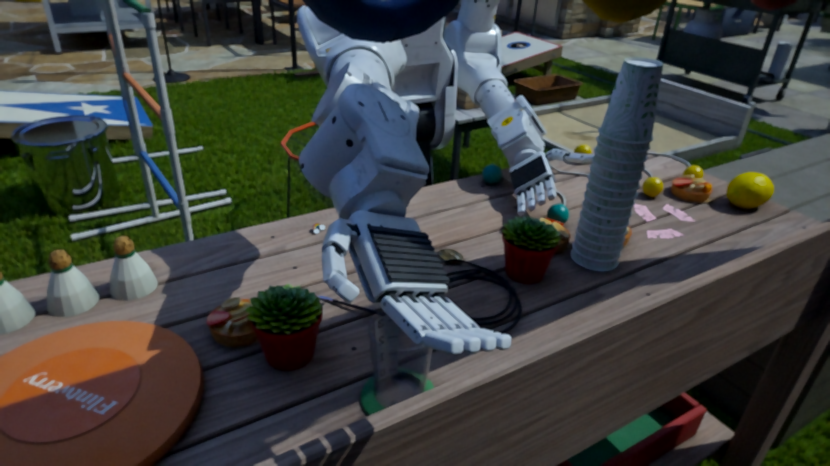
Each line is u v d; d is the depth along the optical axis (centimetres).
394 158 50.0
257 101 410.9
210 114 378.4
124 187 281.4
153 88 419.9
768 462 155.7
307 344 69.3
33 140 243.1
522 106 122.0
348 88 52.8
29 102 331.1
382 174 49.5
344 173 51.8
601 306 85.2
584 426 76.8
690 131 381.5
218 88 429.0
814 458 158.7
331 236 45.2
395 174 50.3
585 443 79.7
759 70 432.4
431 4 41.7
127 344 69.6
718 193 121.6
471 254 96.2
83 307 78.7
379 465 55.6
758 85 441.8
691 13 863.5
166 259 91.0
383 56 72.1
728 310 84.6
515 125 115.2
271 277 88.0
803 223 111.3
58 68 462.2
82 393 62.3
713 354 89.9
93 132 252.1
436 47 122.3
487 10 134.2
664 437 124.1
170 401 62.3
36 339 70.8
